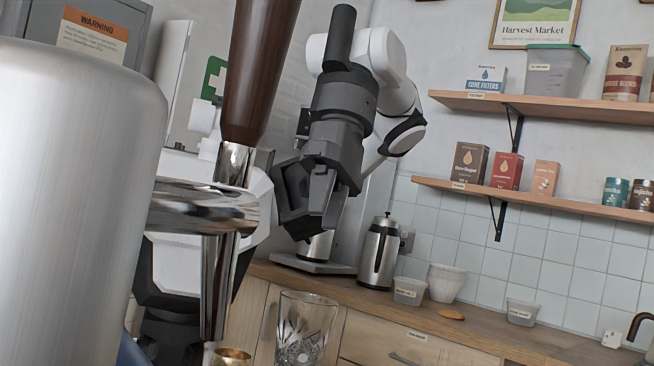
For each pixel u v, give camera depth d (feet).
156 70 6.313
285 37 0.932
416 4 8.932
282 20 0.920
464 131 8.194
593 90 7.311
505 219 7.677
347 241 8.123
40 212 0.589
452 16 8.559
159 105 0.687
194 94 6.251
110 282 0.655
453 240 8.035
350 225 8.133
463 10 8.474
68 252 0.607
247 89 0.911
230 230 0.914
